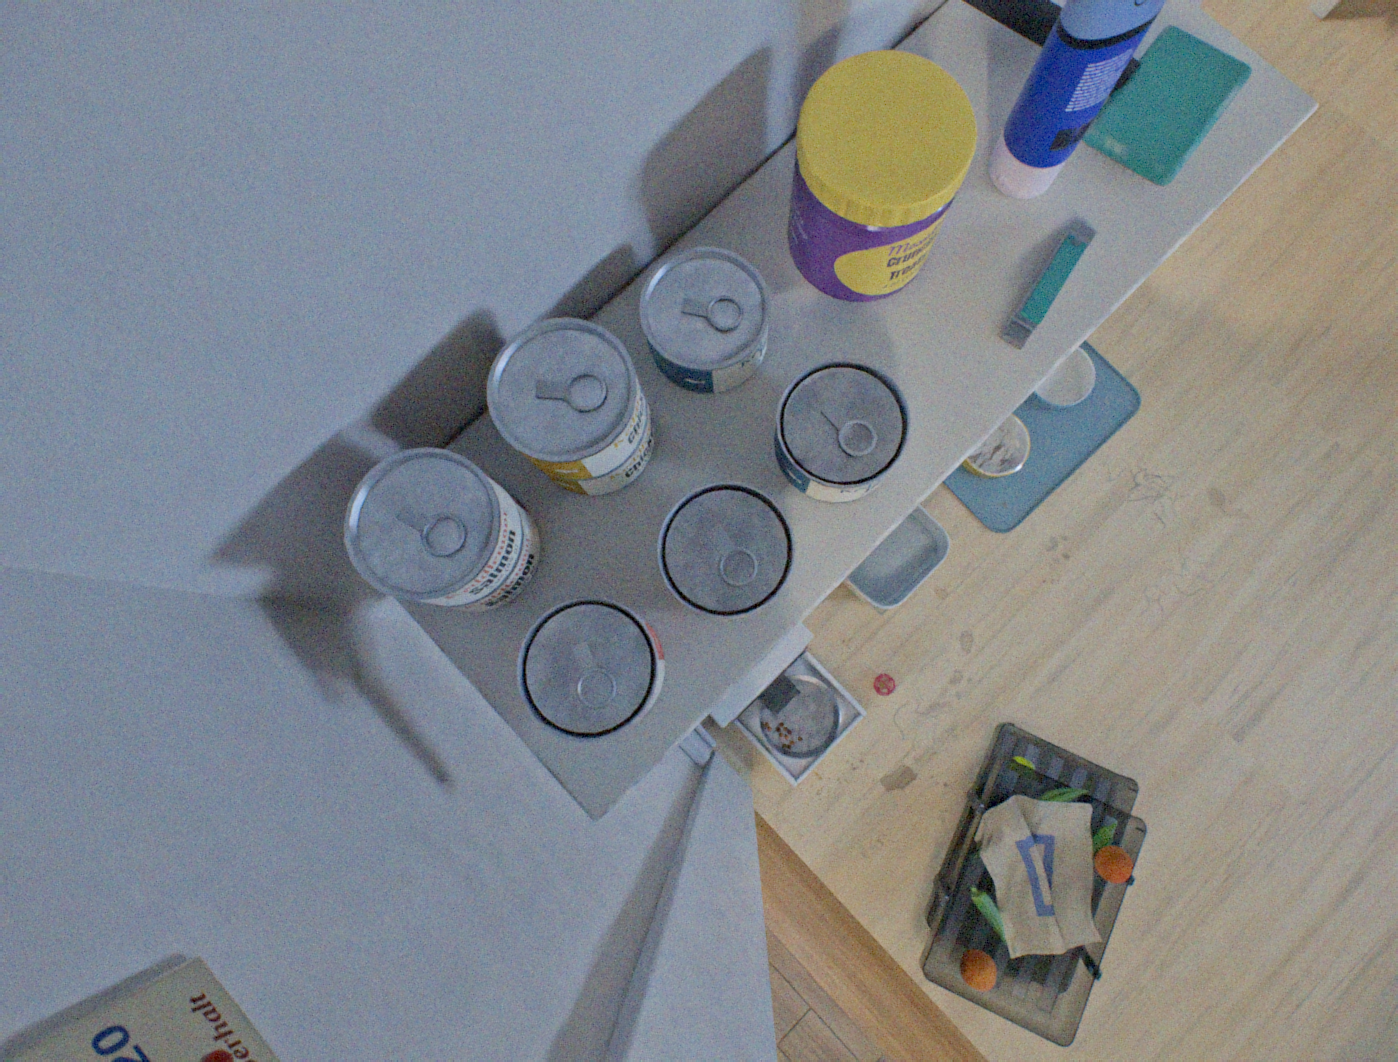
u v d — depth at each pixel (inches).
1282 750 50.09
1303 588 51.95
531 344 12.46
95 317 7.95
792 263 15.75
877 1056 47.04
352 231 9.59
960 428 15.11
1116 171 16.08
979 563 52.36
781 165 16.14
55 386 8.19
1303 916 48.31
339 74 7.94
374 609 18.73
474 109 9.57
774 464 15.00
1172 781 49.78
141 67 6.58
